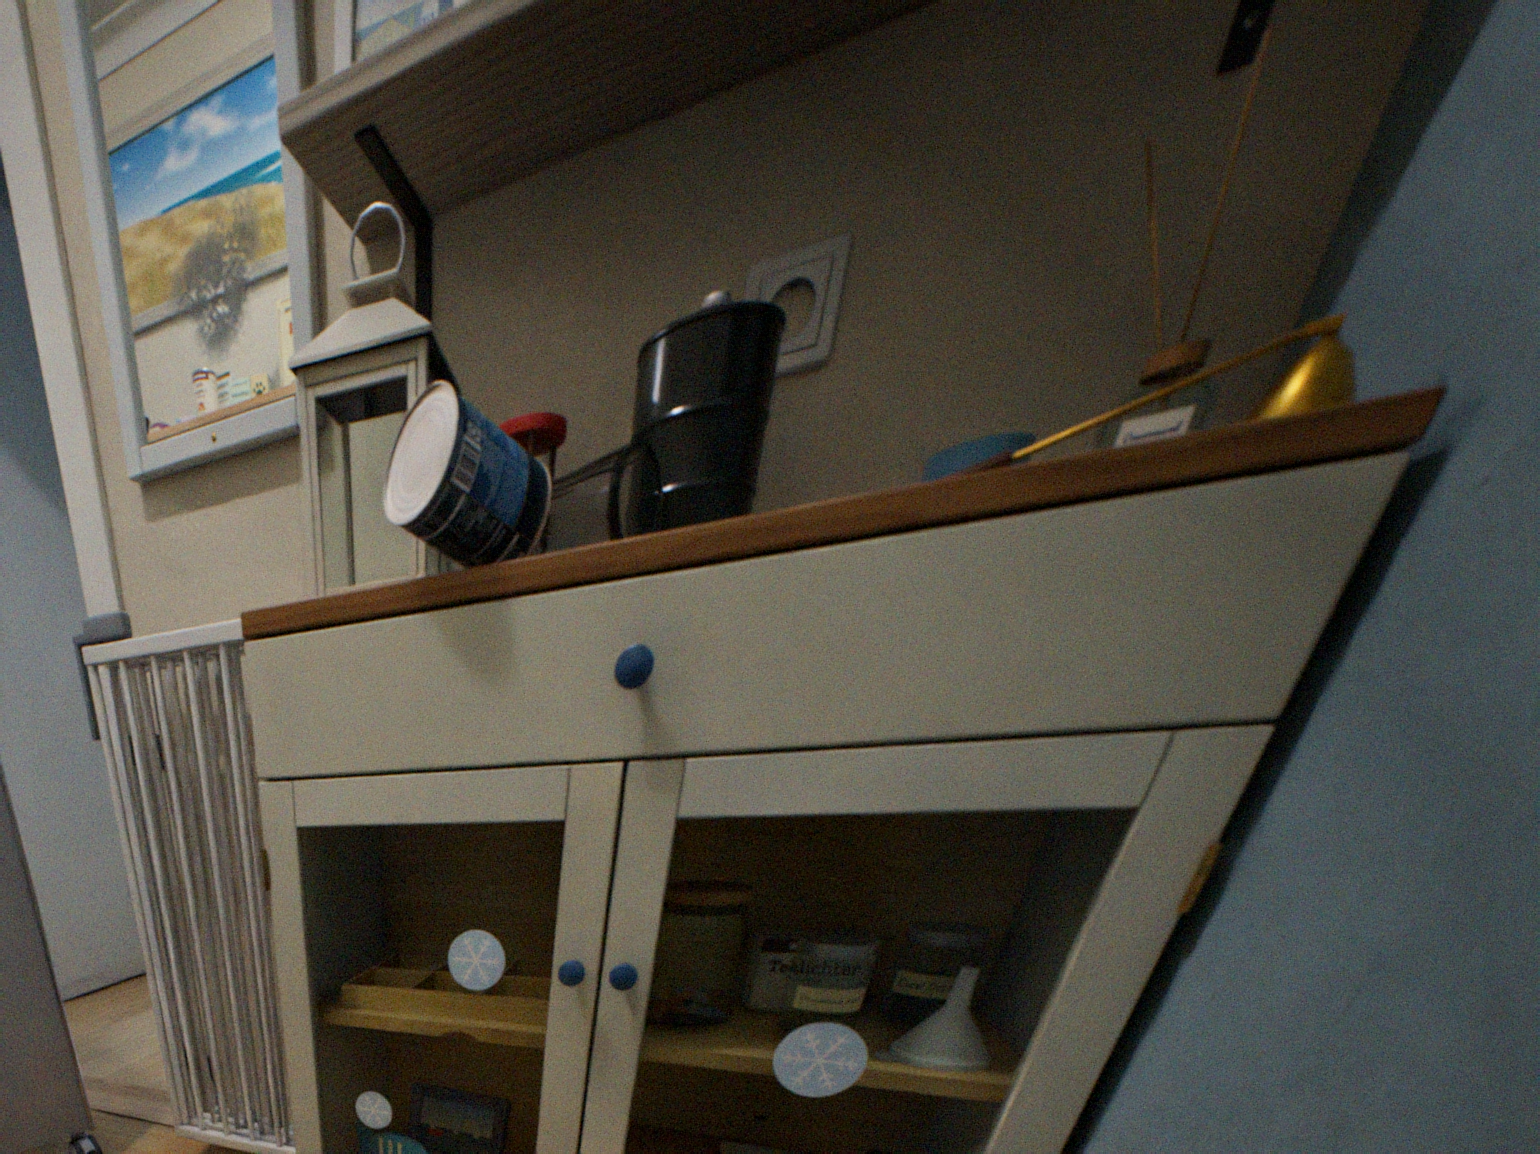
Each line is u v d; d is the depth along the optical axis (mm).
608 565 541
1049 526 435
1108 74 513
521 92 583
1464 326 376
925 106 553
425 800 684
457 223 703
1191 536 413
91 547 1013
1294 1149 375
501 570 574
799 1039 632
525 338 718
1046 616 452
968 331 591
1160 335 498
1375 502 381
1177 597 425
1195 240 526
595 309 686
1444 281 395
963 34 532
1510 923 293
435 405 540
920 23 538
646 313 671
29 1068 1194
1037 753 481
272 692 707
